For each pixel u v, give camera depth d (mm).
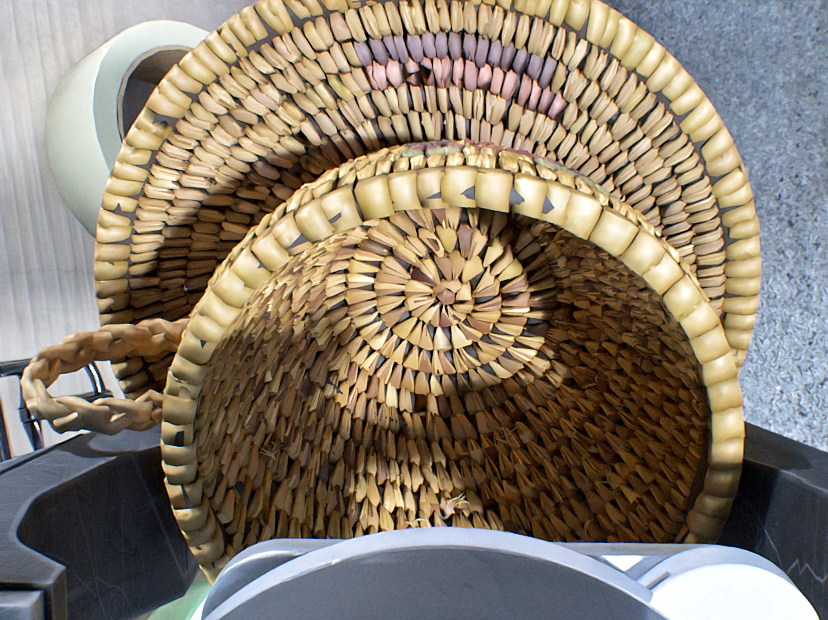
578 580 81
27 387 164
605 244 147
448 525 197
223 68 184
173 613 421
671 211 197
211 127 189
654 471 177
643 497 177
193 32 502
